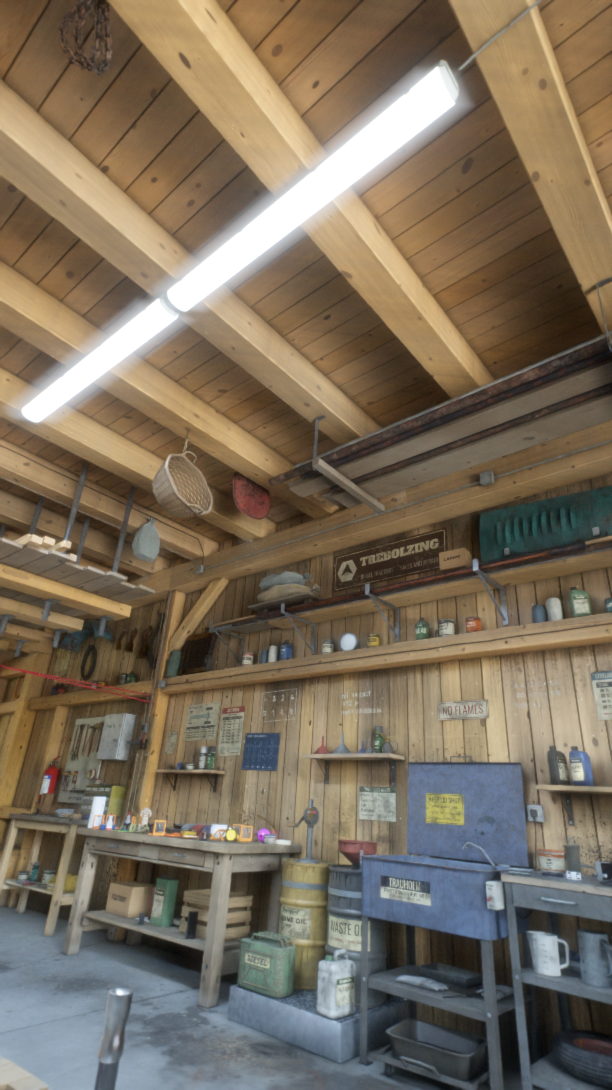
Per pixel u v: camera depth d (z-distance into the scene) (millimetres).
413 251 2942
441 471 3707
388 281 2829
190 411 3988
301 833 4285
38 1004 3386
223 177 2661
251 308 3336
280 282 3158
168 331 3536
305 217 2466
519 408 3104
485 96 2313
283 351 3482
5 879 5916
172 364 3800
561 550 3385
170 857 4082
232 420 4309
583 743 3286
